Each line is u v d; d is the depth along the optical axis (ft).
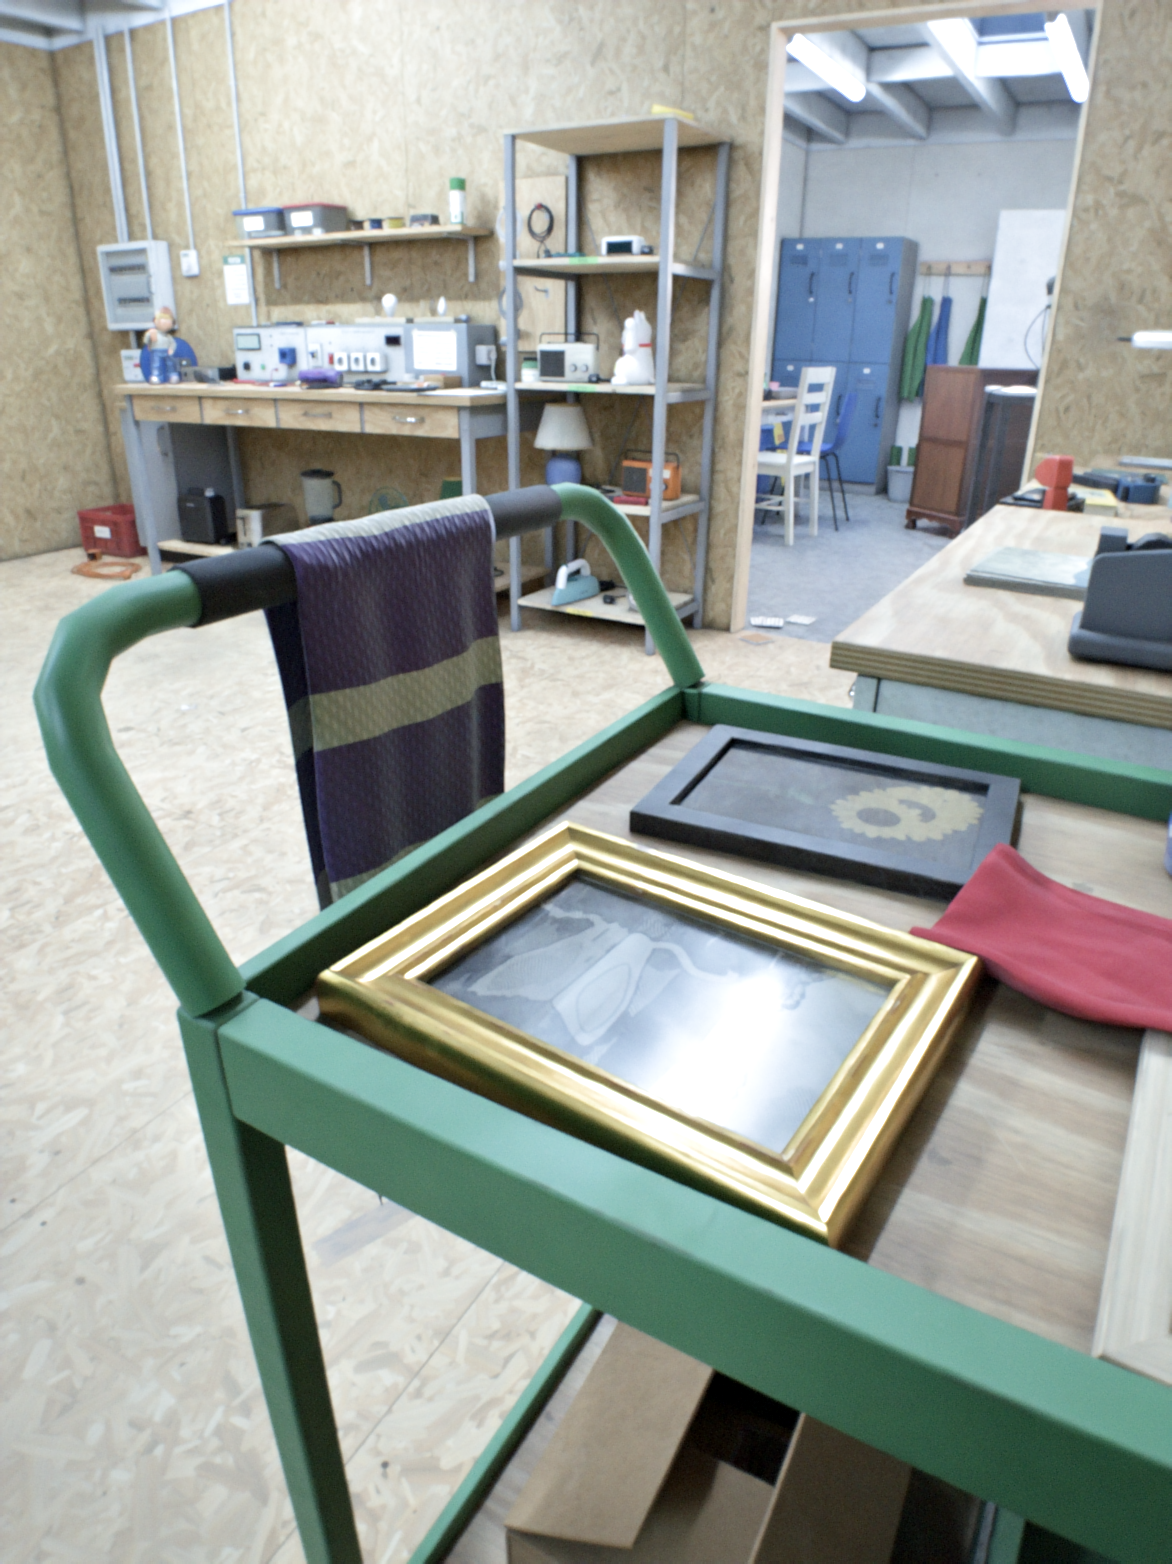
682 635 2.386
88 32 14.335
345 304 13.816
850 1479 1.904
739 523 12.049
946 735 2.133
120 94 14.483
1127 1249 0.954
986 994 1.418
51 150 15.291
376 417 11.754
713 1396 2.614
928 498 19.293
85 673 1.201
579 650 11.818
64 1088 4.859
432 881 1.629
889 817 1.895
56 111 15.191
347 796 1.729
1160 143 8.610
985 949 1.387
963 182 21.900
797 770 2.096
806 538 18.724
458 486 12.110
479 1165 1.023
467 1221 1.073
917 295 23.281
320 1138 1.167
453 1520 2.307
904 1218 1.049
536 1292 3.863
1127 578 2.182
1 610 13.365
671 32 10.361
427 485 14.242
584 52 10.898
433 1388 3.483
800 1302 0.865
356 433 14.553
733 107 10.344
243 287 14.629
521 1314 3.771
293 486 15.575
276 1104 1.191
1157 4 8.224
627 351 10.770
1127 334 9.315
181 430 15.040
